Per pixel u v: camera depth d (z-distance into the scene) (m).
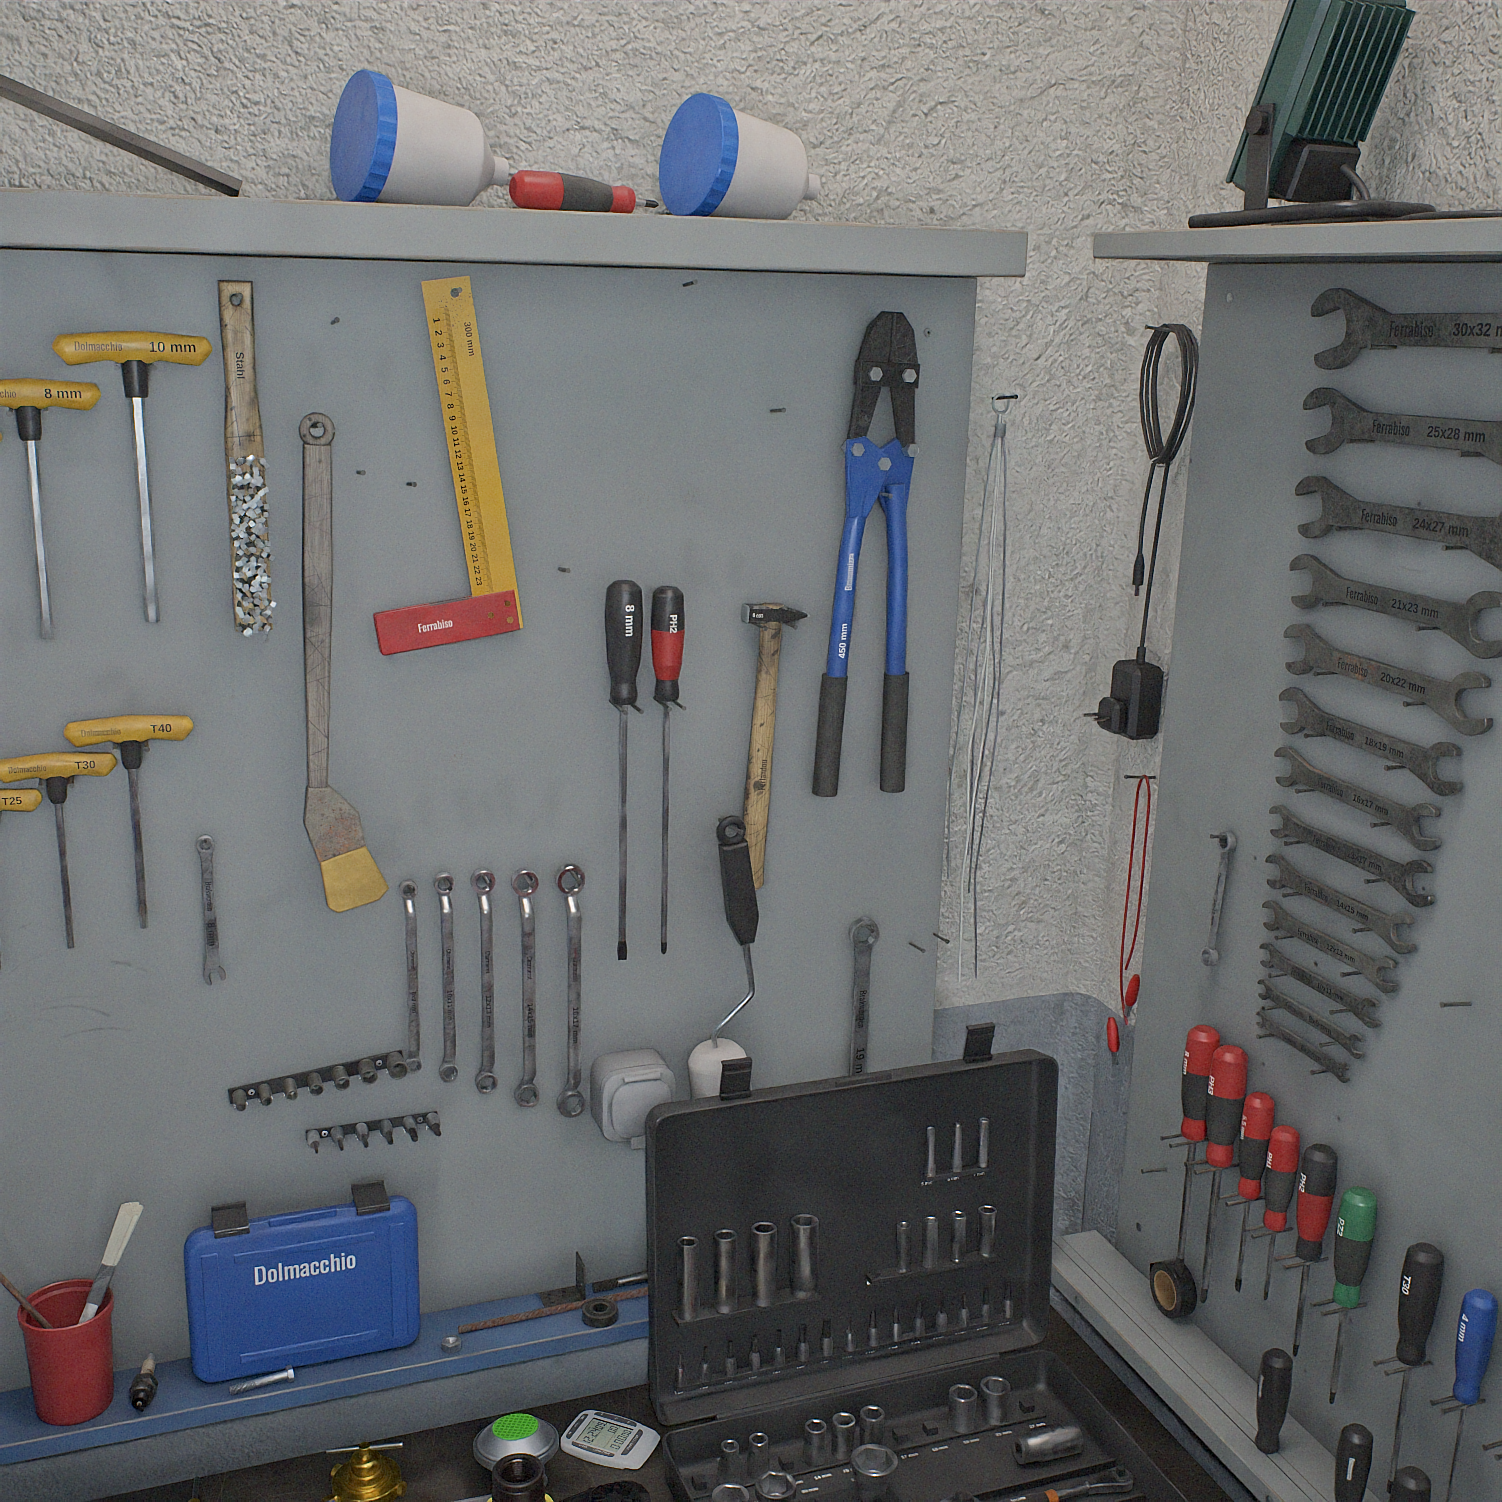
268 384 1.369
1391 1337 1.393
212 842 1.442
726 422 1.514
